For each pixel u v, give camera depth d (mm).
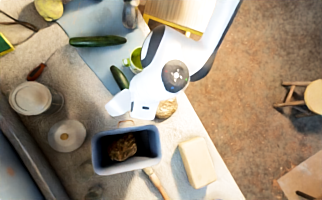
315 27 2025
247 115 1832
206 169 751
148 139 774
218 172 829
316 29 2026
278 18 1954
